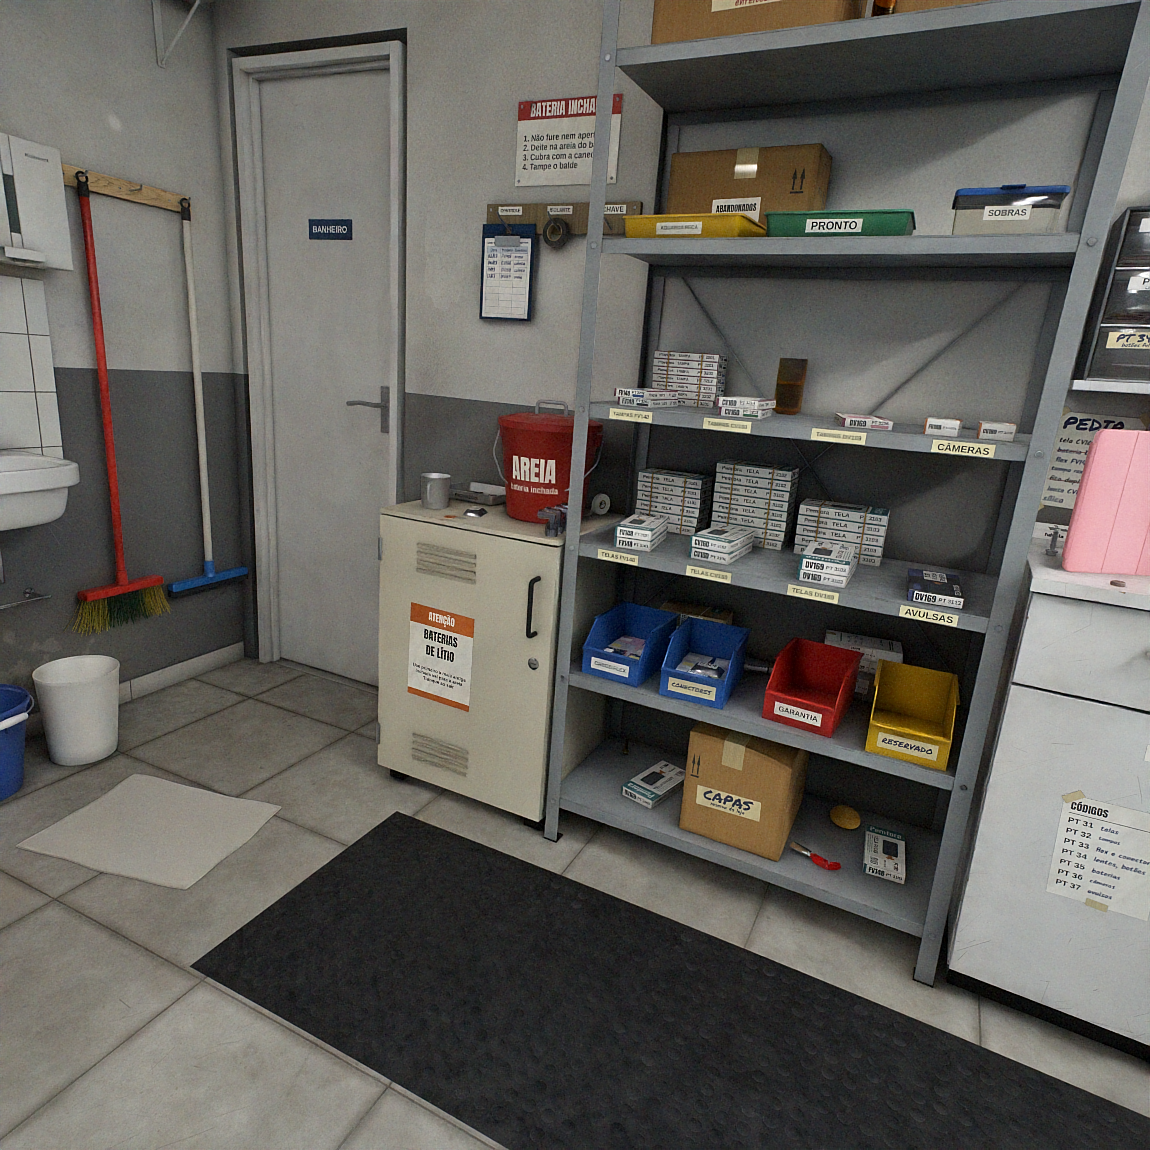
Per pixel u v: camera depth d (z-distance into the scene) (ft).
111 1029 4.589
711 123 6.107
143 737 7.767
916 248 4.513
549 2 6.491
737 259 5.808
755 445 6.440
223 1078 4.330
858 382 5.995
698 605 6.849
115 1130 4.041
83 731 7.132
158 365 8.138
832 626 6.454
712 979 5.218
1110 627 4.345
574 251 6.813
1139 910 4.570
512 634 6.251
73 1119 4.087
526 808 6.542
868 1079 4.600
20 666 7.462
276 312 8.737
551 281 6.966
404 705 6.935
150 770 7.203
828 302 5.979
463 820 6.754
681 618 6.634
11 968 4.974
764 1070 4.593
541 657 6.168
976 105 5.343
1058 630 4.457
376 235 7.937
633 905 5.860
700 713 5.714
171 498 8.534
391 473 8.203
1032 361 5.477
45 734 7.184
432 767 6.931
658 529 5.969
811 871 5.748
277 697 8.805
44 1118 4.087
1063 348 4.292
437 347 7.646
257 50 8.031
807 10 4.682
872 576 5.519
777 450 6.368
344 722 8.334
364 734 8.109
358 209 7.971
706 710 5.688
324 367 8.590
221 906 5.575
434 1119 4.176
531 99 6.719
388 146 7.667
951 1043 4.899
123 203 7.561
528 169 6.838
